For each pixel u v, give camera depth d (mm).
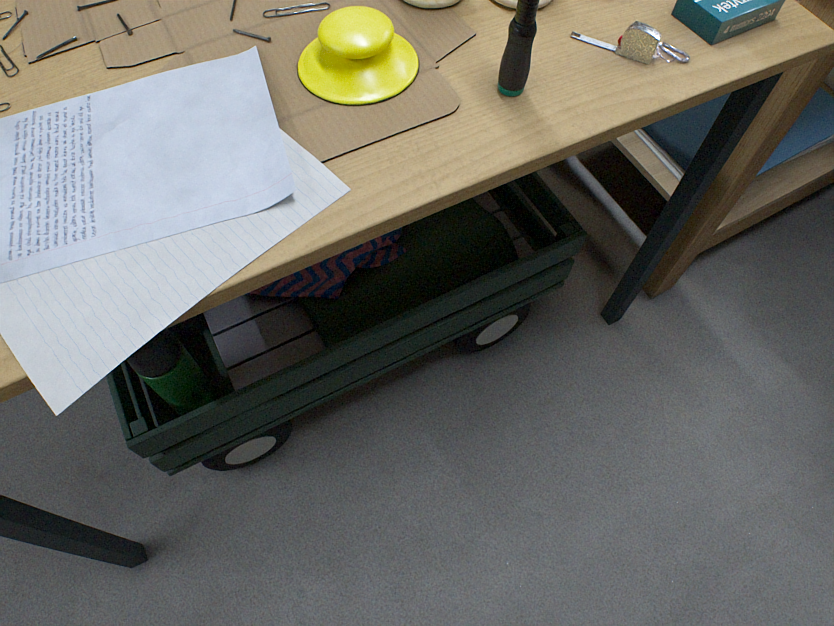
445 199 513
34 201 500
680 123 1318
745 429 1189
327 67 557
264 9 631
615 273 1372
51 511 1091
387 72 558
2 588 1018
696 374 1249
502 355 1267
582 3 649
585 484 1134
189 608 1016
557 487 1131
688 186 908
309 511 1105
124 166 519
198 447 909
